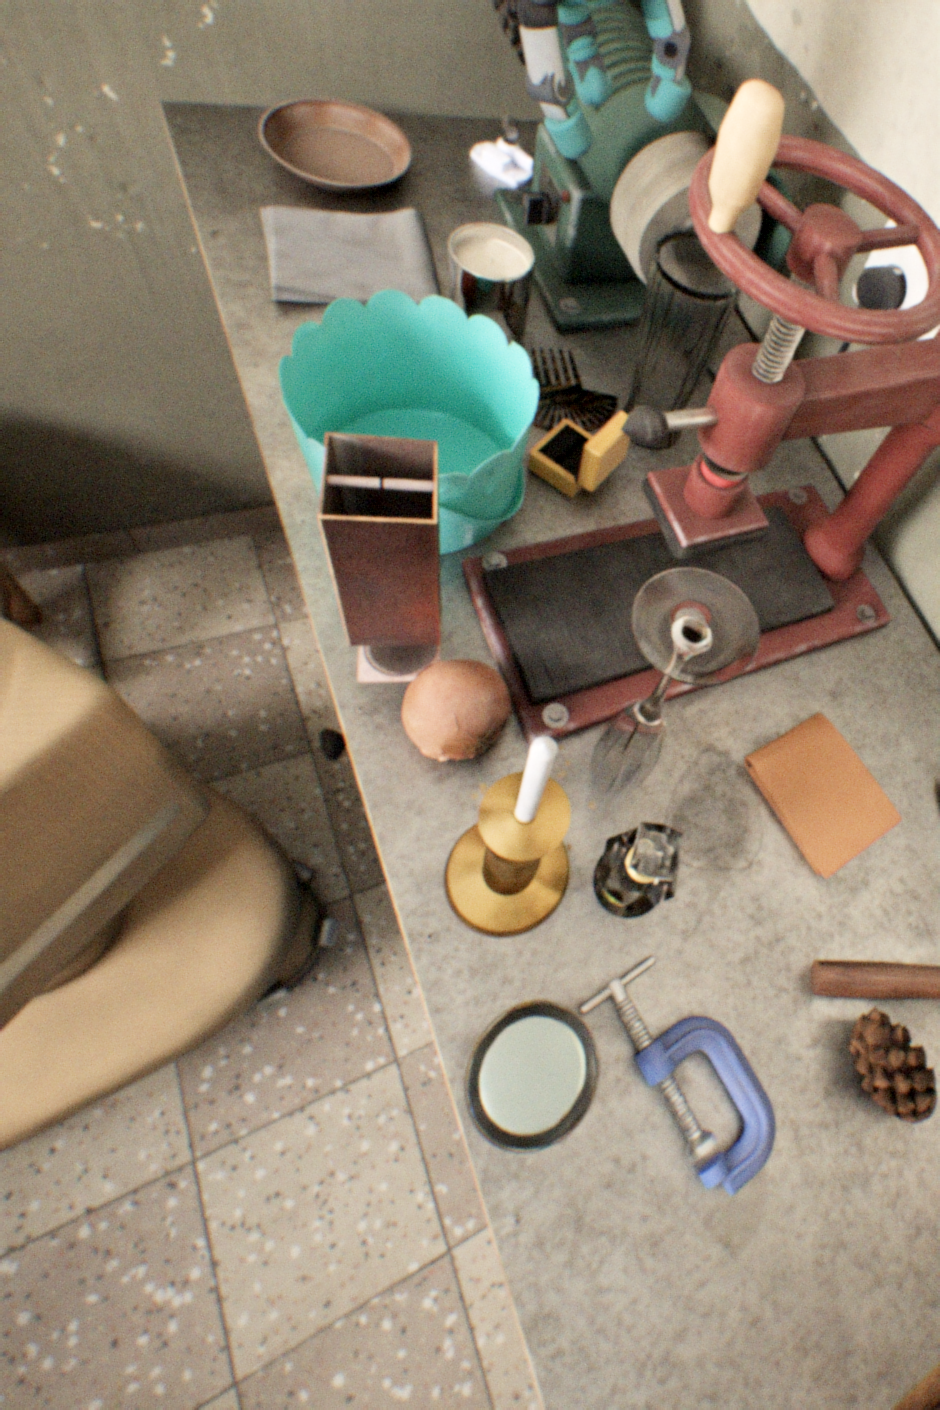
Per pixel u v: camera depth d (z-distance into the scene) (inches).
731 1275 19.43
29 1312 35.92
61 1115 32.87
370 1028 45.14
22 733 18.75
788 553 29.65
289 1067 43.13
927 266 16.27
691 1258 19.34
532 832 16.93
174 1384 36.27
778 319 17.07
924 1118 21.41
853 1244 20.59
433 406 28.92
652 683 25.77
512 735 24.23
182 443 47.94
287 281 29.26
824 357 20.14
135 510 50.69
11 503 46.13
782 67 31.28
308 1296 39.06
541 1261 18.40
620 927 22.54
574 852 23.14
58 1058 32.85
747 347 18.88
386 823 21.89
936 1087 23.21
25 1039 32.81
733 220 13.83
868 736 28.41
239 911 37.34
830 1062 22.59
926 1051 23.62
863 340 14.31
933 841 27.18
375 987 46.18
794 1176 20.91
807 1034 22.76
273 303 29.24
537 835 16.95
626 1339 18.21
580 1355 17.82
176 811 25.85
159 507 51.37
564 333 33.33
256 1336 37.83
